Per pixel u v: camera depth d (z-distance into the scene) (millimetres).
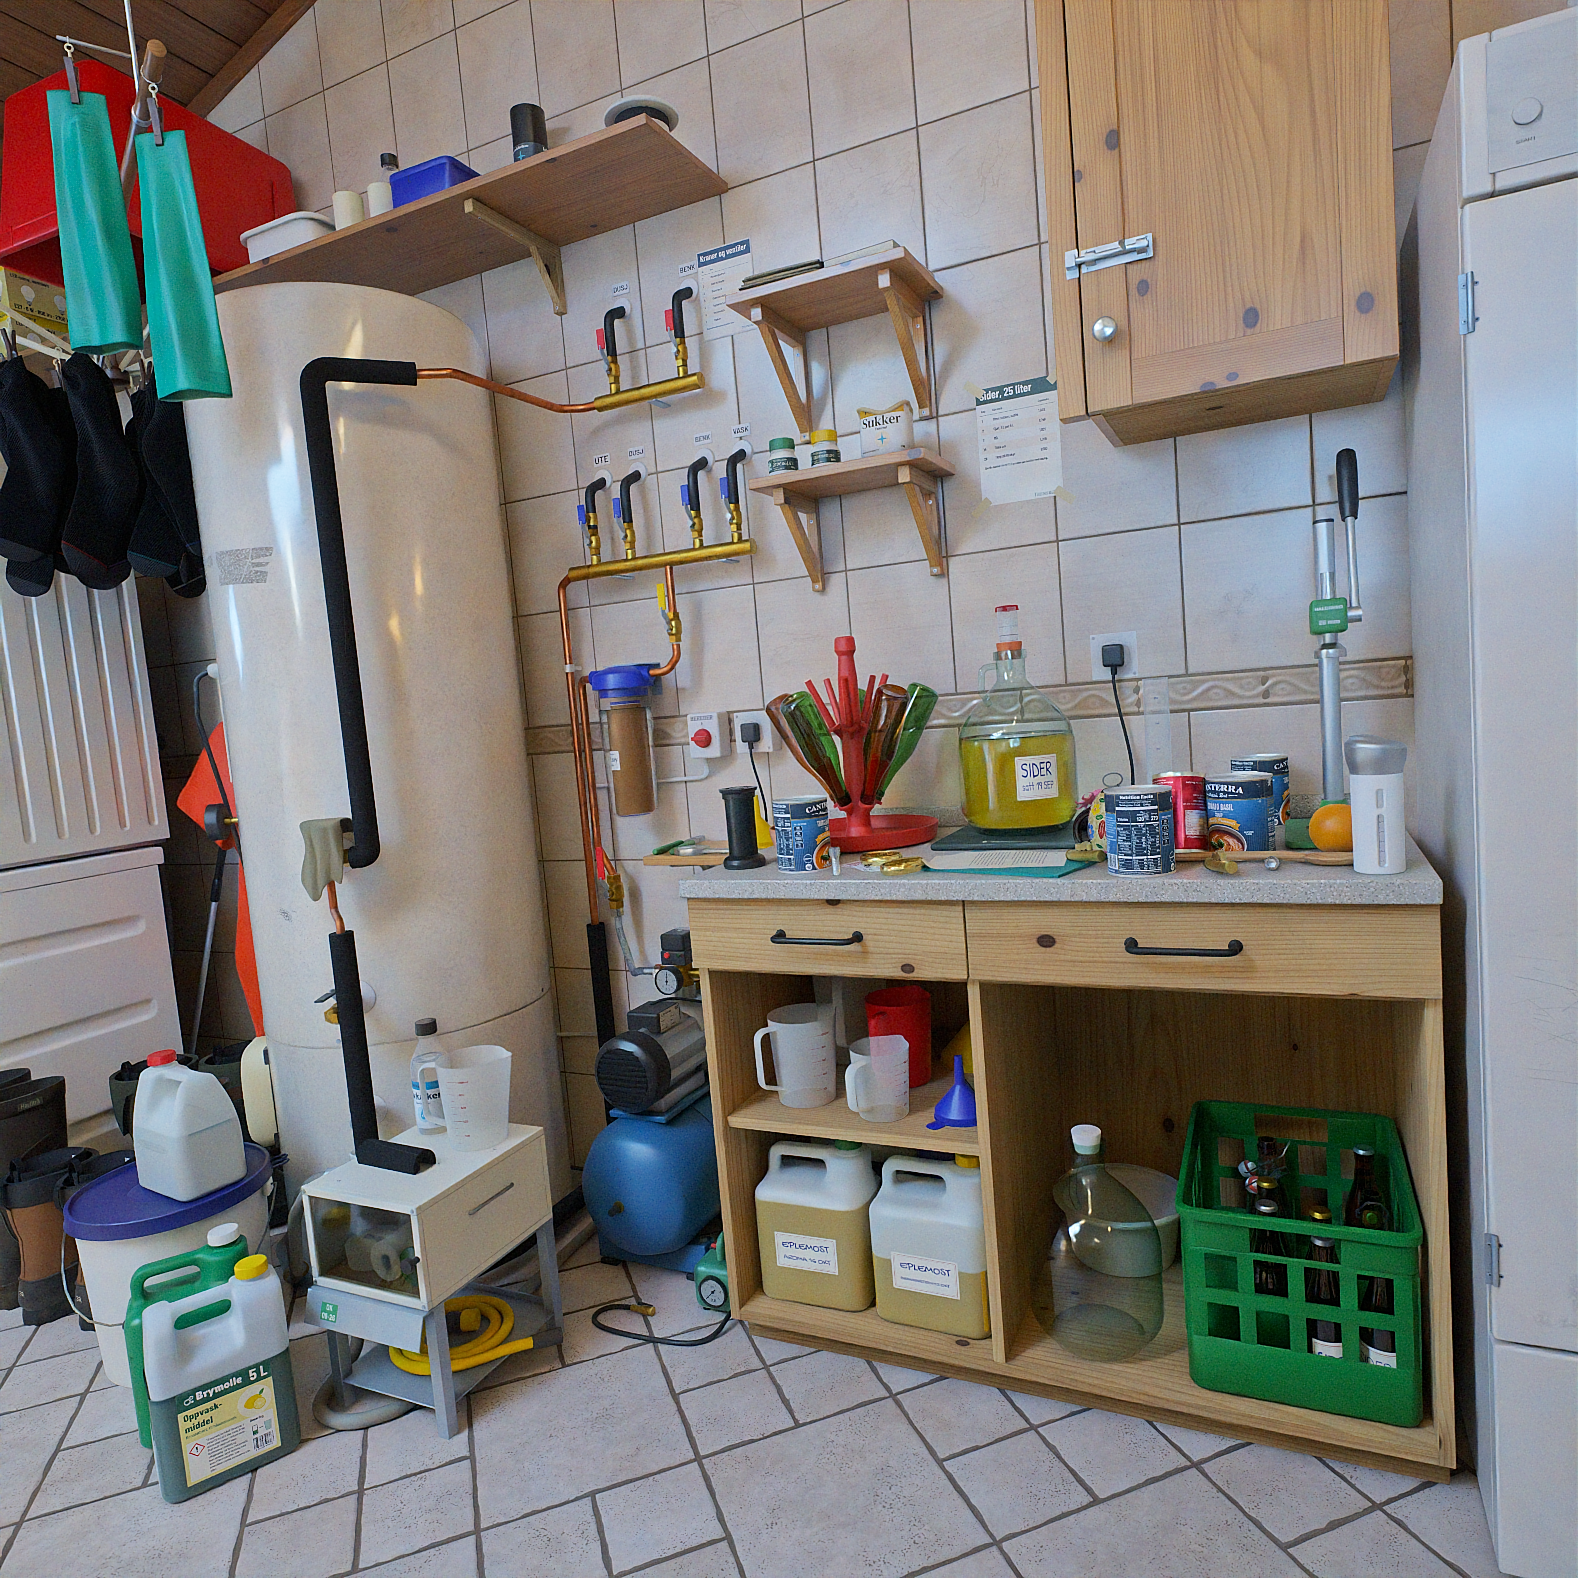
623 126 1823
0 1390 1830
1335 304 1422
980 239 1876
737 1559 1339
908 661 2025
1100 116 1514
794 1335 1768
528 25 2226
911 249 1931
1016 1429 1526
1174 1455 1450
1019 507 1901
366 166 2456
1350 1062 1759
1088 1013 1940
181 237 1629
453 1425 1614
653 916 2350
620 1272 2045
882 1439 1528
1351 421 1663
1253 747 1779
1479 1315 1265
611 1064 1985
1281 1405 1420
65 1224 1799
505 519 2401
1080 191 1537
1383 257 1387
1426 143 1581
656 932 2351
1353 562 1552
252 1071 2134
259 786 1987
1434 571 1378
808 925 1588
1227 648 1779
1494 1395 1185
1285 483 1713
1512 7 1518
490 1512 1451
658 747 2294
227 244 2320
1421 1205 1392
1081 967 1417
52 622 2485
